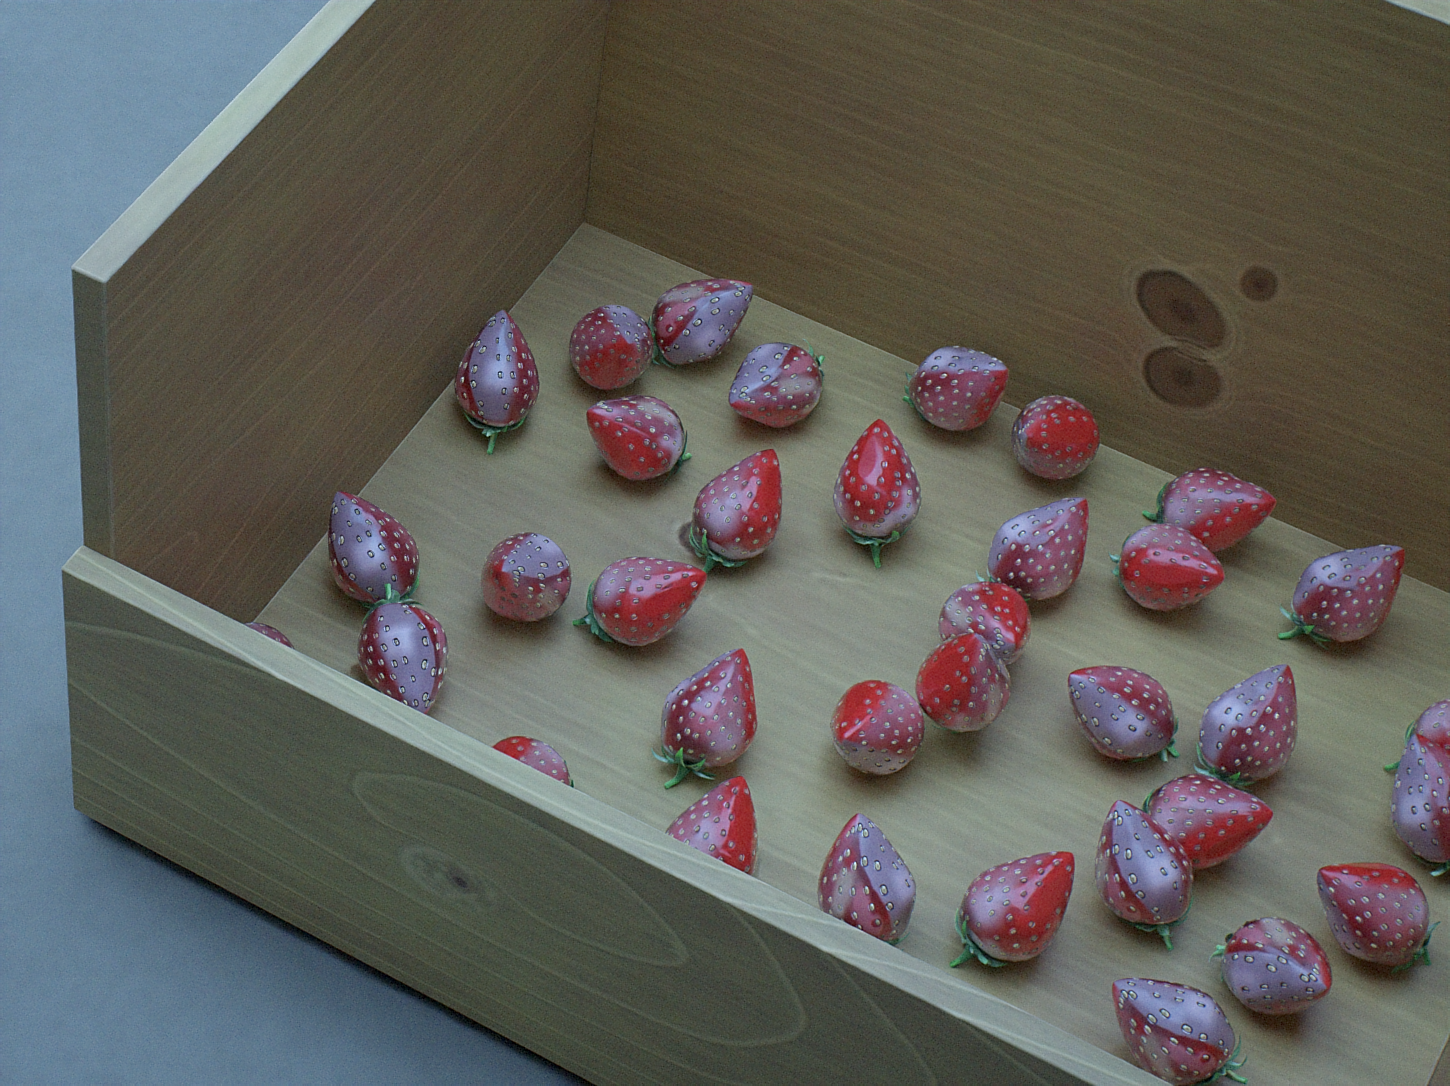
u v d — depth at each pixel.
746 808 1.095
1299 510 1.224
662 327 1.261
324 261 1.104
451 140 1.162
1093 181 1.178
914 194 1.227
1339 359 1.169
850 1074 0.990
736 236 1.291
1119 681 1.134
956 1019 0.944
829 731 1.158
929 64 1.184
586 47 1.248
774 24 1.211
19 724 1.175
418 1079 1.080
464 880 1.036
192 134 1.389
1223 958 1.079
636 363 1.240
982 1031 0.941
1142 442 1.245
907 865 1.120
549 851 1.000
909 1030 0.959
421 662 1.141
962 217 1.222
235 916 1.122
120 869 1.133
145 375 1.013
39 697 1.183
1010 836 1.130
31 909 1.121
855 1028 0.973
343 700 1.014
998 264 1.227
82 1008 1.095
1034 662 1.182
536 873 1.012
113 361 0.988
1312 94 1.104
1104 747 1.139
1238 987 1.069
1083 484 1.242
